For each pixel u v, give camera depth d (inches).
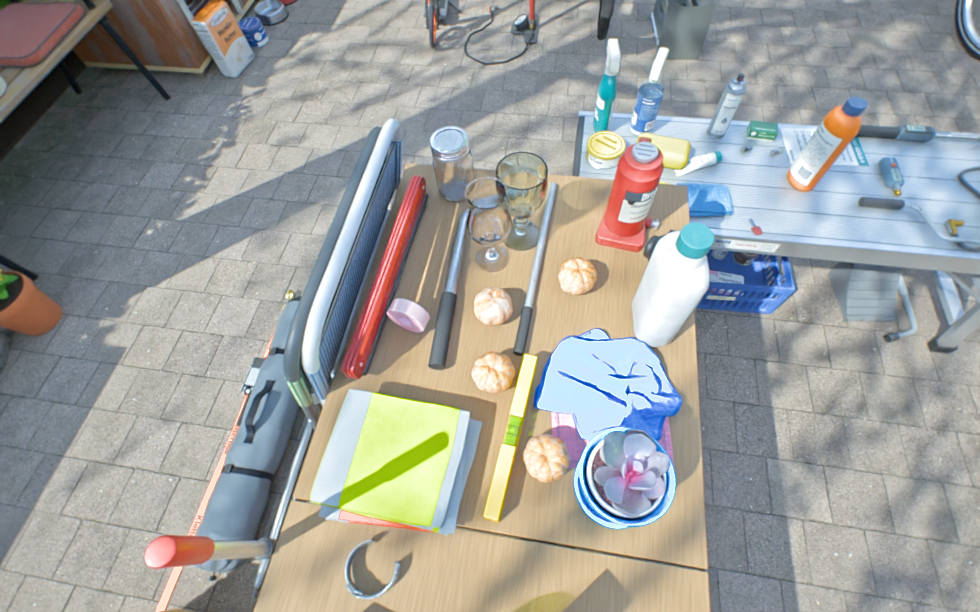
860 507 52.47
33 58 70.90
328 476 25.73
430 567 25.28
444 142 33.65
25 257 75.96
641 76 90.57
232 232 76.40
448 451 26.07
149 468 58.43
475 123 86.31
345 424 27.10
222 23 89.36
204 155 85.67
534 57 95.04
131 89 96.32
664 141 51.36
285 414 56.83
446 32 100.76
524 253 35.03
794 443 56.15
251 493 52.28
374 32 102.07
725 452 56.03
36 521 56.00
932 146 51.91
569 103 87.75
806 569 49.85
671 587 24.30
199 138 87.96
